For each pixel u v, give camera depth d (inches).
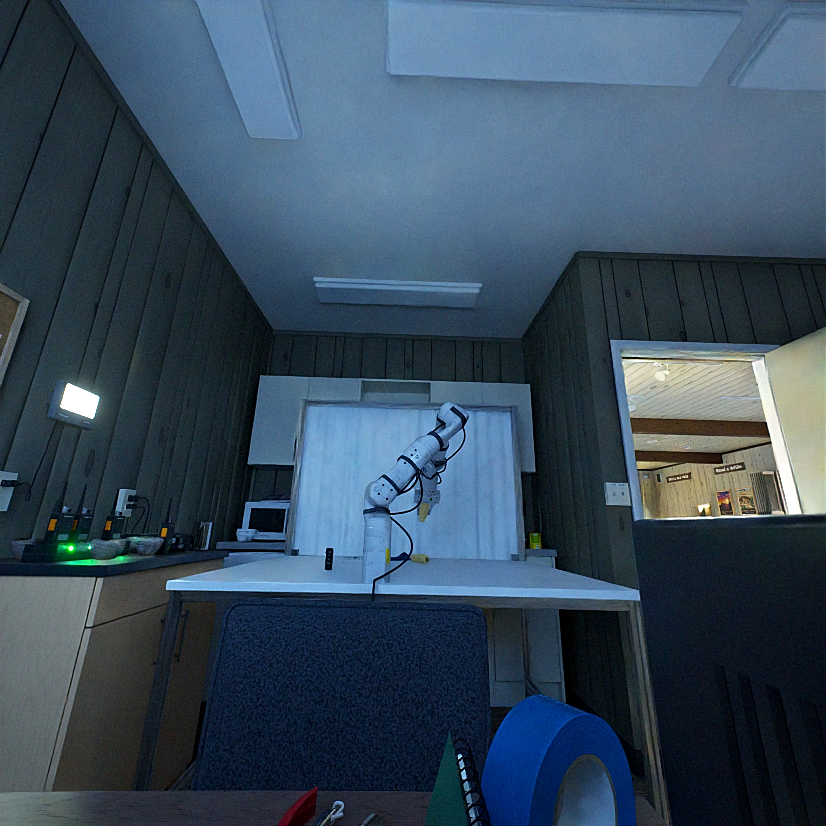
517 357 146.46
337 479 104.80
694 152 75.56
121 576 47.81
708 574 6.83
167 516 62.62
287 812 15.46
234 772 22.59
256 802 17.20
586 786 14.09
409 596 49.82
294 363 143.27
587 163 78.08
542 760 12.03
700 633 6.96
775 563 5.68
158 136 75.00
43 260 55.01
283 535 111.44
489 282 115.62
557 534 109.72
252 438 122.23
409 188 84.59
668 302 98.84
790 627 5.45
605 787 13.55
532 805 11.47
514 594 49.82
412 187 84.32
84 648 43.01
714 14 54.26
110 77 65.54
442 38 56.72
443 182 82.94
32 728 40.86
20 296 50.98
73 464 60.83
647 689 47.60
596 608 49.97
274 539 111.09
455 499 103.89
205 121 71.95
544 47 57.52
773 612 5.69
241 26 56.03
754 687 5.94
